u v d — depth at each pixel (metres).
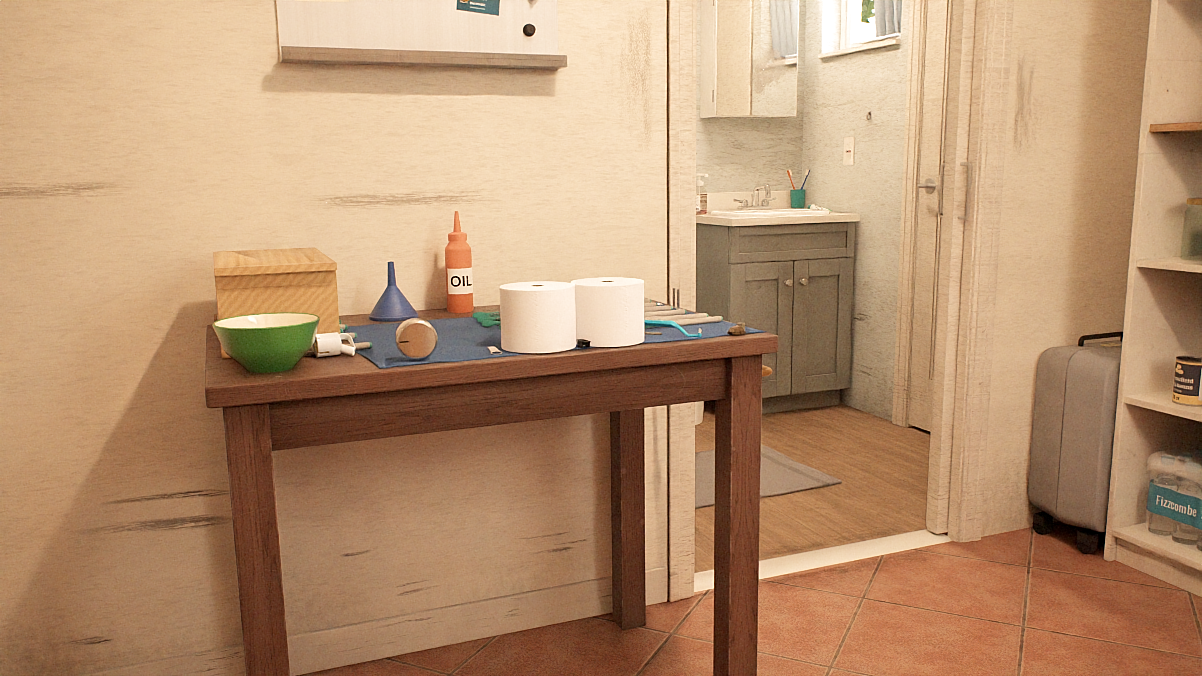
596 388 1.533
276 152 1.827
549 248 2.066
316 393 1.329
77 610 1.826
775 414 4.044
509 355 1.458
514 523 2.140
